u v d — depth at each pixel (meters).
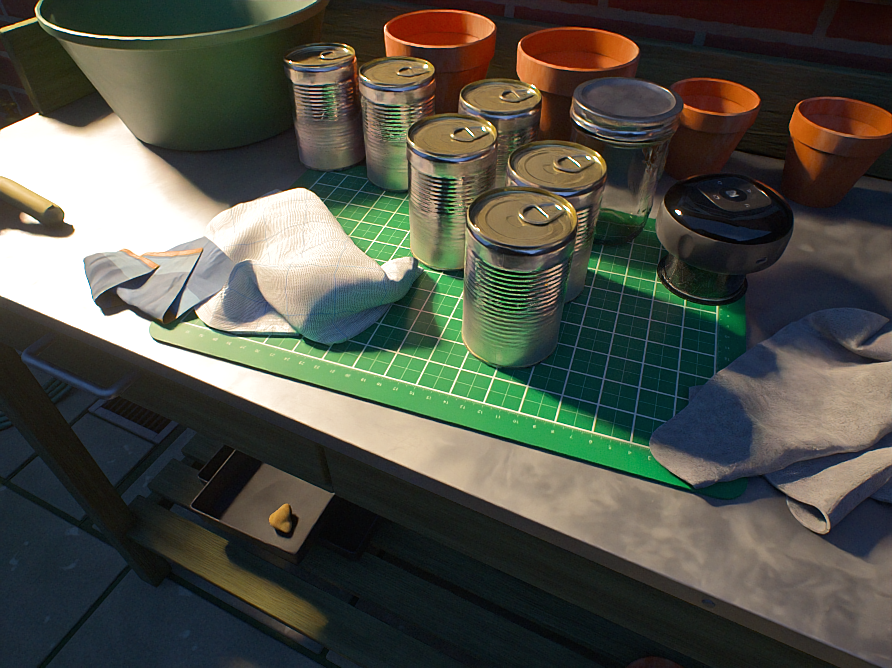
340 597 1.178
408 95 0.552
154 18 0.777
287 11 0.782
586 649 1.109
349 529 1.062
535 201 0.411
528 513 0.363
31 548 1.251
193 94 0.618
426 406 0.419
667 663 0.876
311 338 0.458
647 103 0.487
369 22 0.789
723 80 0.625
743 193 0.463
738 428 0.391
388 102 0.555
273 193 0.607
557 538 0.361
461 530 0.474
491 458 0.391
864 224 0.583
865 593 0.328
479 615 0.960
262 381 0.439
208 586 1.194
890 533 0.354
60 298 0.506
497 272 0.385
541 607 0.968
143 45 0.563
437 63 0.626
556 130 0.628
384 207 0.601
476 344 0.442
